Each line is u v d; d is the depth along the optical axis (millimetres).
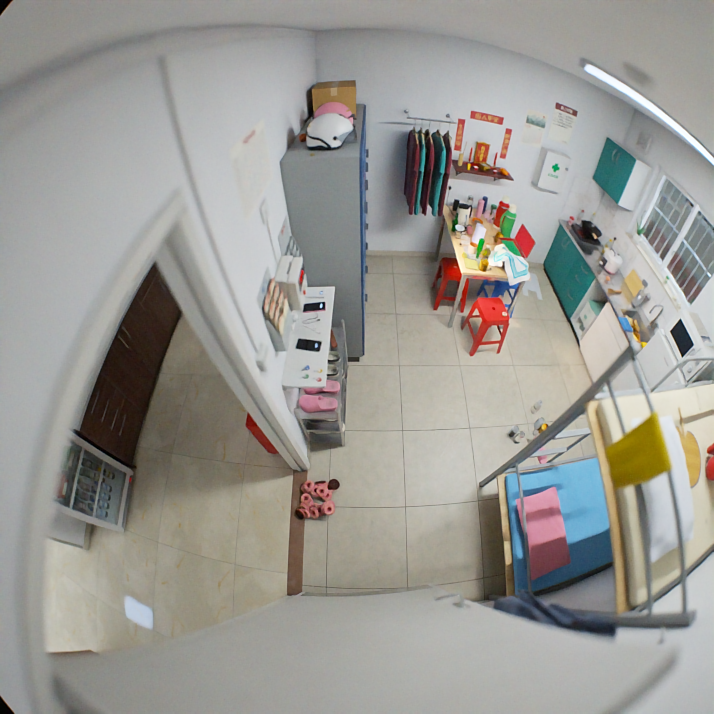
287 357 1716
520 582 1437
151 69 333
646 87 310
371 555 1929
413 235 3425
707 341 1240
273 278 1381
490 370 2793
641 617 440
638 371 727
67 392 286
